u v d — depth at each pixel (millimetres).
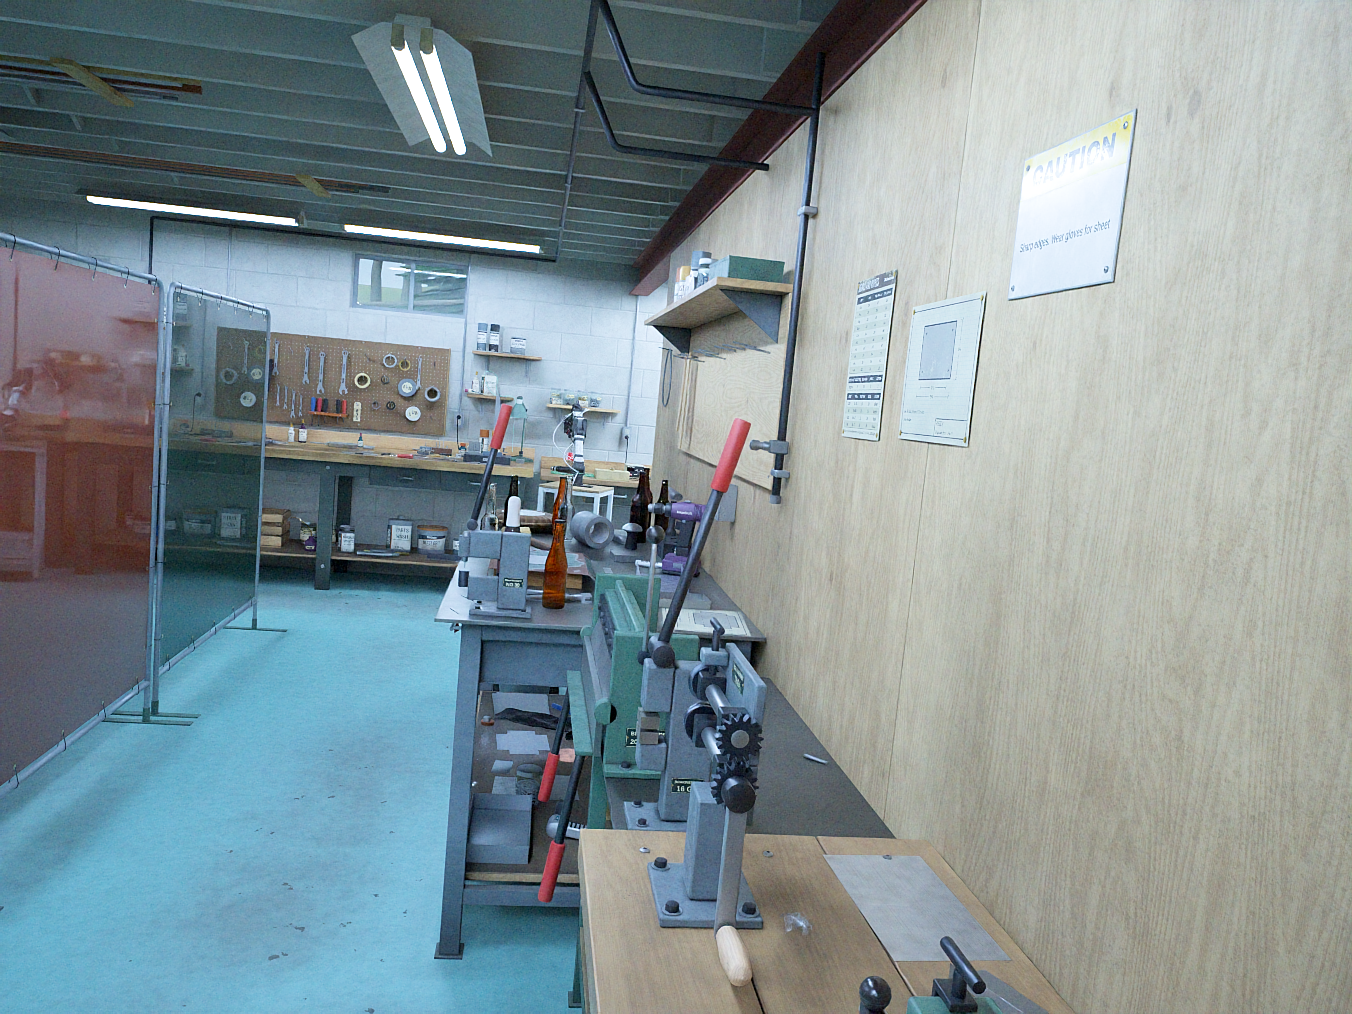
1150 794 974
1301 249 832
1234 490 890
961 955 699
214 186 5710
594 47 2791
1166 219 1018
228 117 4184
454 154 4316
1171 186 1014
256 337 5138
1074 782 1106
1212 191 950
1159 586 984
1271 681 829
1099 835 1052
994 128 1435
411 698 4602
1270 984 805
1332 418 787
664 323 3906
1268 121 883
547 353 7342
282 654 5106
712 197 4279
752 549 2761
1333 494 780
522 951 2634
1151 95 1060
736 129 3623
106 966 2407
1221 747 881
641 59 2811
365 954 2556
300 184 5293
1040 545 1218
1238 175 916
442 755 3945
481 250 7196
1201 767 905
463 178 4719
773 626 2468
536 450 7416
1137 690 1006
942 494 1518
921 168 1709
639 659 1721
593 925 1149
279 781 3559
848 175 2129
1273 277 862
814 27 2457
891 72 1902
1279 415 843
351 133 4253
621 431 7480
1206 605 915
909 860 1392
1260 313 874
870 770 1732
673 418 4542
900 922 1219
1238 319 901
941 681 1471
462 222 6295
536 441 7408
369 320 7154
